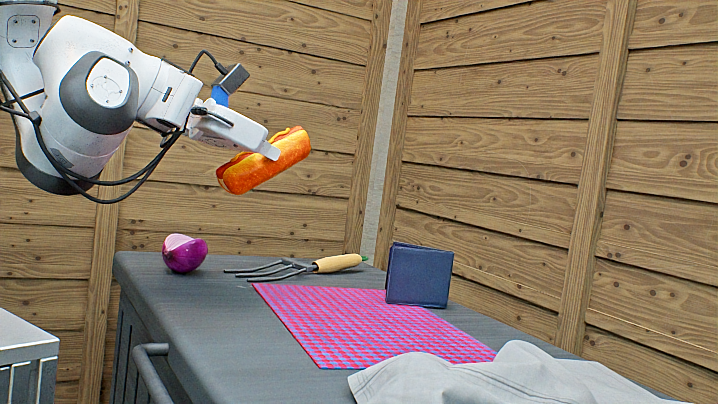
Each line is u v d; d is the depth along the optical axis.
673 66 0.910
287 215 1.491
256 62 1.411
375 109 1.542
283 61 1.439
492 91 1.250
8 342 0.548
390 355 0.753
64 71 0.744
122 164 1.294
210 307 0.869
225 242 1.429
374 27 1.513
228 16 1.369
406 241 1.477
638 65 0.962
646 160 0.937
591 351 1.000
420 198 1.440
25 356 0.551
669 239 0.896
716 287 0.833
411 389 0.524
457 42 1.364
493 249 1.215
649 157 0.933
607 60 0.991
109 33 0.806
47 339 0.567
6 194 1.221
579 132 1.051
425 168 1.432
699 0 0.885
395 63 1.521
